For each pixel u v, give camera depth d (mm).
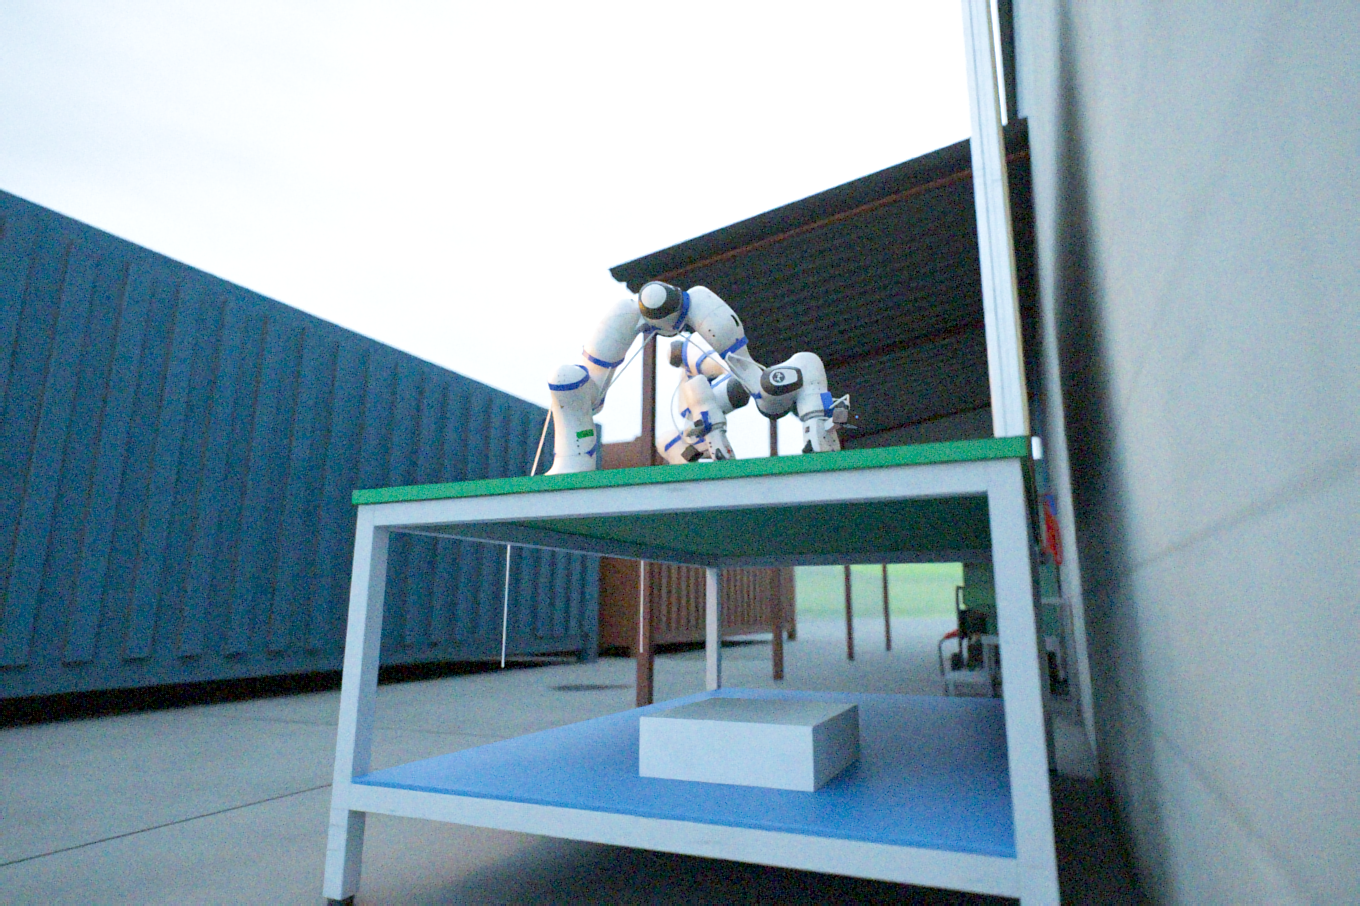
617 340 2124
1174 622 763
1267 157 367
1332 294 306
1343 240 291
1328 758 359
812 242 4579
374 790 1465
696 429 2306
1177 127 551
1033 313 5983
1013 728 1064
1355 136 273
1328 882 375
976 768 1564
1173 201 587
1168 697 850
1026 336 6735
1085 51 1076
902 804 1277
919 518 1887
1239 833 560
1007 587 1101
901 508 1699
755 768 1409
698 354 2588
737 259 4643
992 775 1498
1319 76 299
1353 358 292
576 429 2077
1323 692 357
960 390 7995
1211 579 575
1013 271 1172
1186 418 613
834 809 1246
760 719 1476
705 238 4401
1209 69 453
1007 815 1208
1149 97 644
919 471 1180
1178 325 611
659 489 1349
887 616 10589
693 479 1317
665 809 1248
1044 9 1845
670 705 2597
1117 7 766
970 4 1293
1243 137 401
